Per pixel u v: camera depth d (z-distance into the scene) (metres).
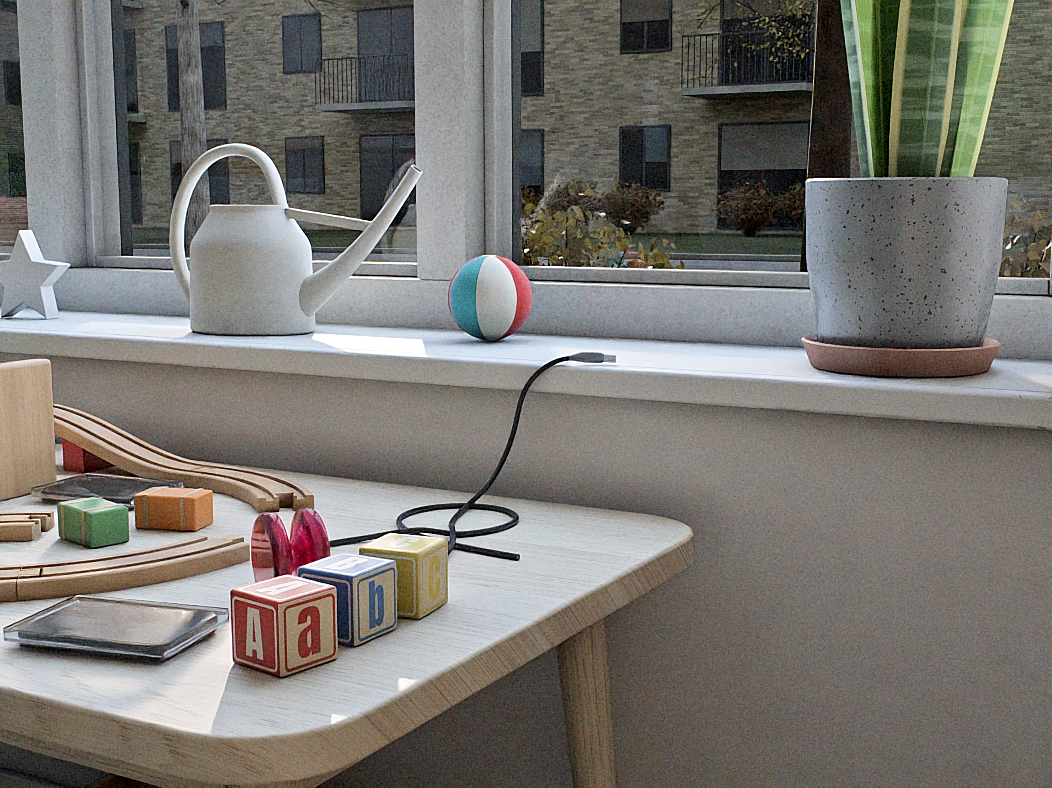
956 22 1.007
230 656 0.733
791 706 1.062
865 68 1.075
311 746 0.632
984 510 0.972
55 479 1.164
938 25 0.998
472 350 1.211
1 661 0.726
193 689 0.684
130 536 0.998
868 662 1.027
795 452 1.035
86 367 1.395
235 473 1.167
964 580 0.985
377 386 1.219
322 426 1.255
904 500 0.999
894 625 1.014
